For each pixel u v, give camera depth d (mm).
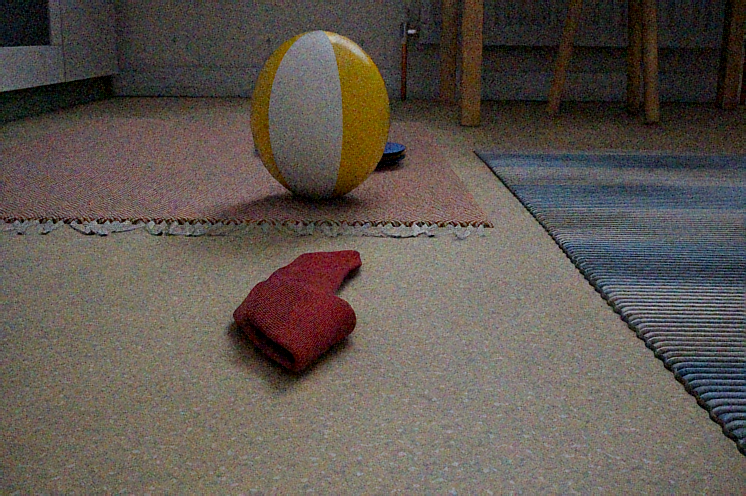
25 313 479
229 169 958
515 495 296
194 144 1170
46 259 592
